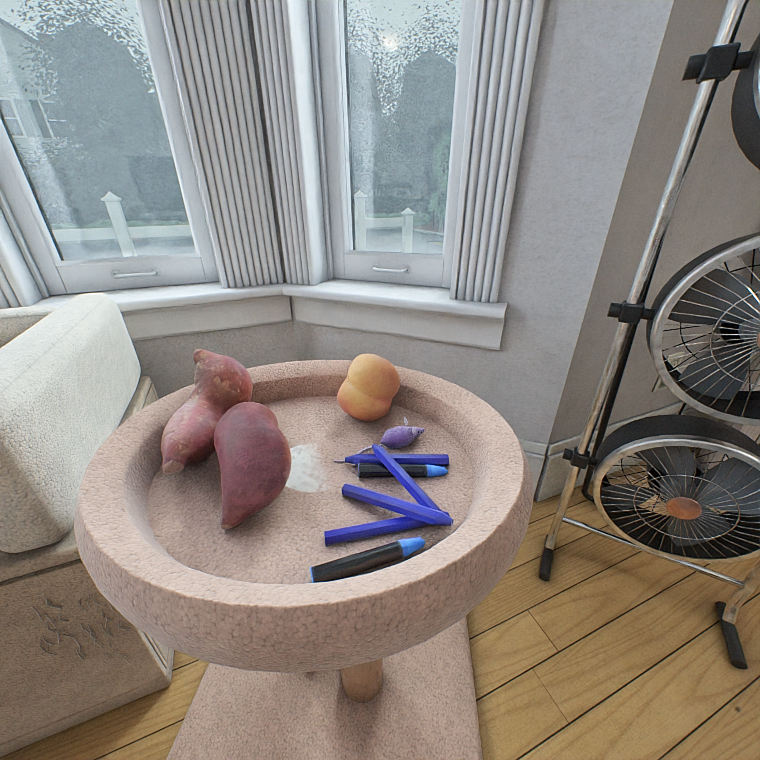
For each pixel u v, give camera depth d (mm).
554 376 818
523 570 805
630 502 706
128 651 545
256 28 722
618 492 658
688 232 746
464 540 268
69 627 484
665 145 620
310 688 593
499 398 898
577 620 710
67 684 528
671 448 610
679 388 536
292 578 284
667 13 517
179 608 227
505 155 652
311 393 538
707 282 500
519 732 563
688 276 489
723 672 631
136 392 785
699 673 630
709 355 521
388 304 836
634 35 539
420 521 325
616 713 583
